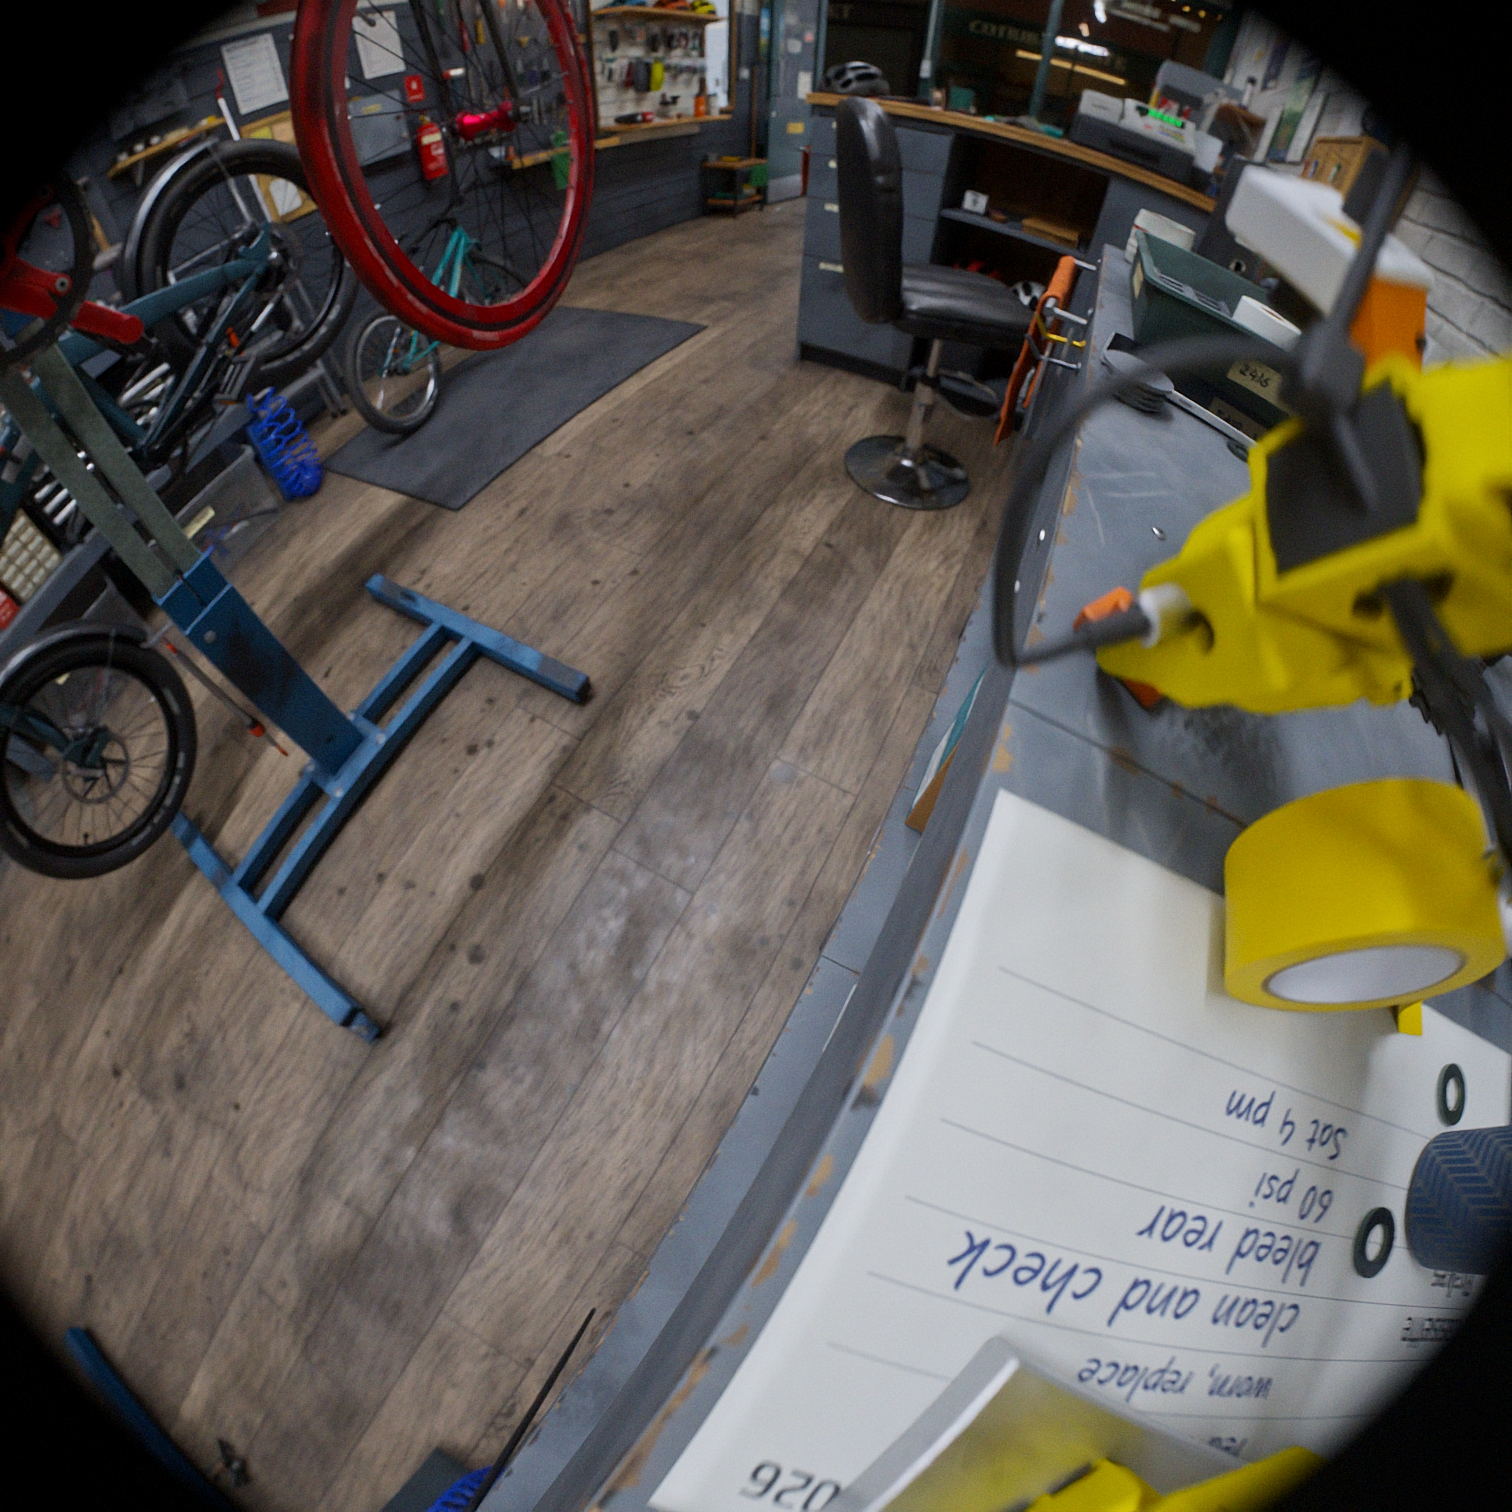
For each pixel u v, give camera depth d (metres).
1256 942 0.103
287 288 0.717
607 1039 0.972
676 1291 0.414
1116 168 0.956
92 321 0.253
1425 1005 0.119
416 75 1.278
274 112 0.967
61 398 0.342
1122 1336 0.088
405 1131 0.865
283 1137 0.824
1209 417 0.284
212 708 1.285
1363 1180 0.095
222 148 0.437
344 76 0.251
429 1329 0.683
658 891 1.104
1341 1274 0.082
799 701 1.308
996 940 0.140
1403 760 0.169
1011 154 1.324
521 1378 0.656
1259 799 0.159
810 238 1.614
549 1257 0.779
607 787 1.202
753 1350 0.093
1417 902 0.069
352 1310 0.677
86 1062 0.805
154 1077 0.828
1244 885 0.114
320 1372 0.594
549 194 2.341
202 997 0.933
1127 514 0.226
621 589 1.459
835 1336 0.095
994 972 0.136
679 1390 0.088
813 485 1.678
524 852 1.132
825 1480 0.075
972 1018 0.131
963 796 0.186
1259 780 0.163
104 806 1.128
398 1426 0.565
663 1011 1.000
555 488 1.666
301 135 0.258
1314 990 0.114
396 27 1.030
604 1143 0.885
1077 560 0.208
